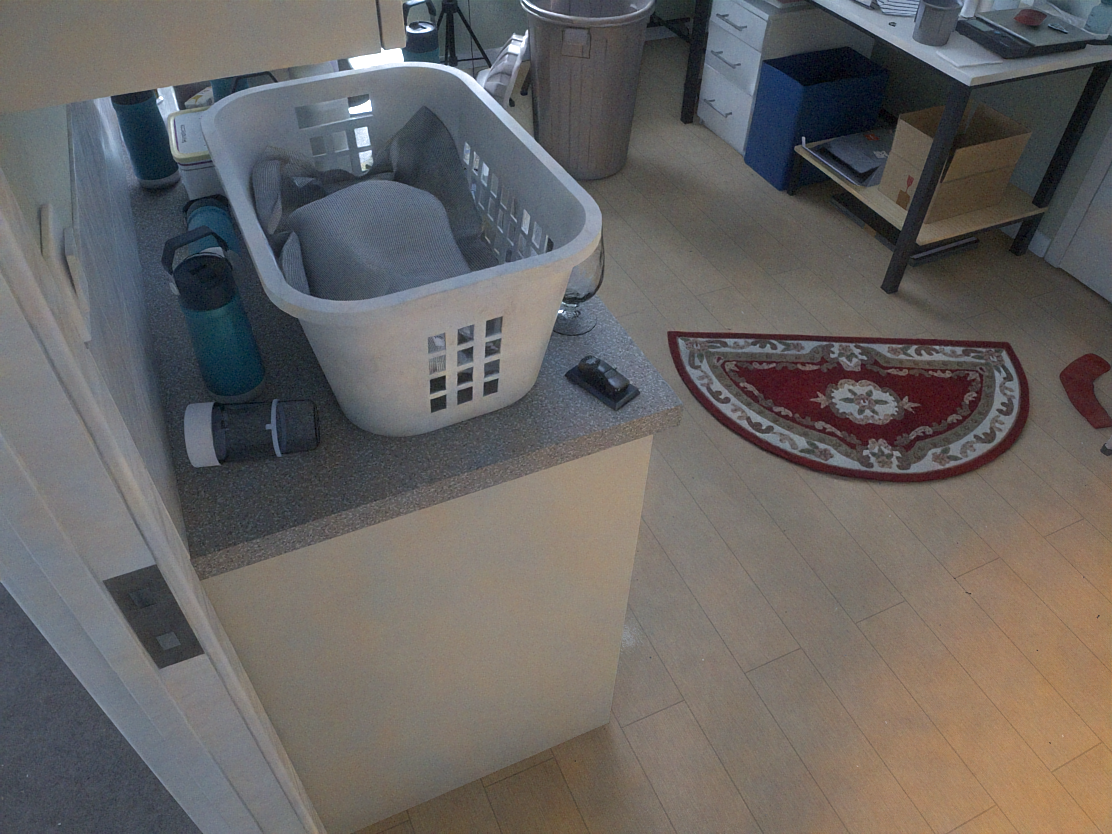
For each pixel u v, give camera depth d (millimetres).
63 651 756
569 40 2803
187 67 575
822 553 2021
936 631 1873
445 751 1475
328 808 1433
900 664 1814
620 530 1225
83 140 1025
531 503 1088
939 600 1932
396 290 1015
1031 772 1647
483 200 1265
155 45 558
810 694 1760
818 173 3256
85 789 1582
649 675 1784
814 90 2975
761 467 2215
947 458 2242
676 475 2188
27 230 545
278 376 1103
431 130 1242
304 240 1135
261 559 942
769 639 1852
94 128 1180
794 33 3090
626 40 2885
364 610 1090
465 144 1217
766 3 3077
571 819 1570
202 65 579
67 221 791
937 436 2300
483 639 1269
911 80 3280
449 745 1465
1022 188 2961
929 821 1578
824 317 2679
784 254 2928
